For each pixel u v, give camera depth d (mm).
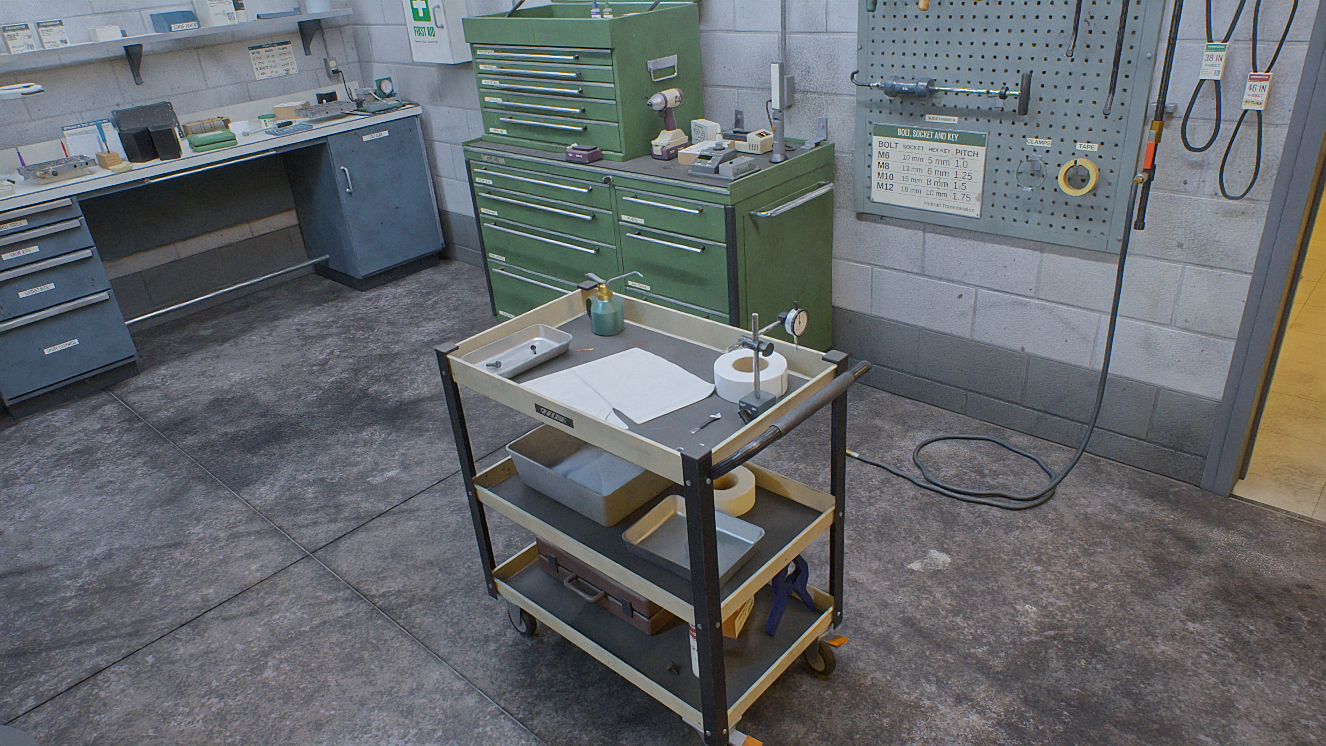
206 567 2775
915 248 3103
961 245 2980
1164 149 2449
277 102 4813
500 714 2161
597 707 2157
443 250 5298
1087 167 2537
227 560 2799
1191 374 2634
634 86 3099
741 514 2043
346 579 2669
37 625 2591
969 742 1985
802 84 3158
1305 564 2408
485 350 2080
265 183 4851
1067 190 2591
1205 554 2474
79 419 3762
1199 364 2607
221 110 4611
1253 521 2584
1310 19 2125
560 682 2238
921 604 2385
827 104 3123
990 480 2864
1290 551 2458
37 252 3652
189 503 3111
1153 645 2195
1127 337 2720
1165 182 2480
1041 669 2155
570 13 3677
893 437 3139
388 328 4391
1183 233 2499
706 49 3386
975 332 3072
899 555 2571
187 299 4752
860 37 2909
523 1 3605
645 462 1637
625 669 2007
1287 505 2637
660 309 2151
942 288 3093
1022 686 2114
